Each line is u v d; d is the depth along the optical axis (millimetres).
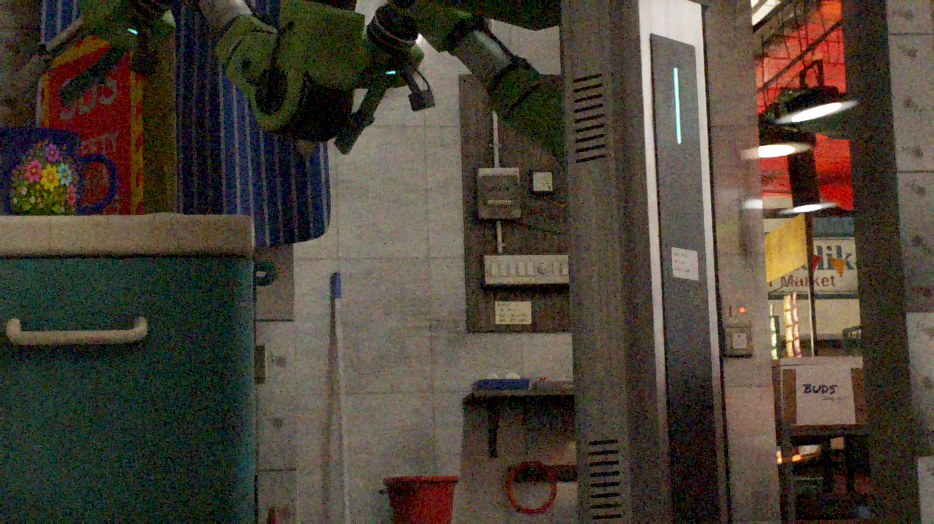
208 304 2335
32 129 2434
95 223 2332
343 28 2212
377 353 6652
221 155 3003
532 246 6771
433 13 2541
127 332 2287
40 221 2325
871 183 3327
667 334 2111
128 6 2445
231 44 2299
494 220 6767
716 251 6828
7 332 2281
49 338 2273
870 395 3342
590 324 2126
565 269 6722
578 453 2130
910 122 3228
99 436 2296
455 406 6660
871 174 3326
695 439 2123
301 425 6580
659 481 2074
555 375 6695
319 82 2199
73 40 2486
